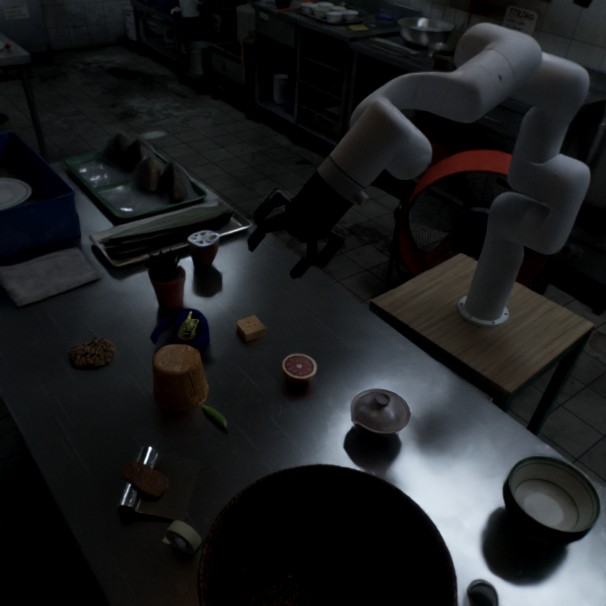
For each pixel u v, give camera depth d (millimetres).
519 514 893
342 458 1024
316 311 1350
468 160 2332
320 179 813
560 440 2171
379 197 3644
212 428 1058
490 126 2836
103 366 1165
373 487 803
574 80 944
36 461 980
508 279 1283
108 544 872
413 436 1074
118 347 1212
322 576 849
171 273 1275
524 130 1080
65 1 5496
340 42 3947
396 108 859
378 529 835
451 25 3392
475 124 3608
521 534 905
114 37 5949
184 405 1080
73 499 927
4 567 1664
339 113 3850
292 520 860
